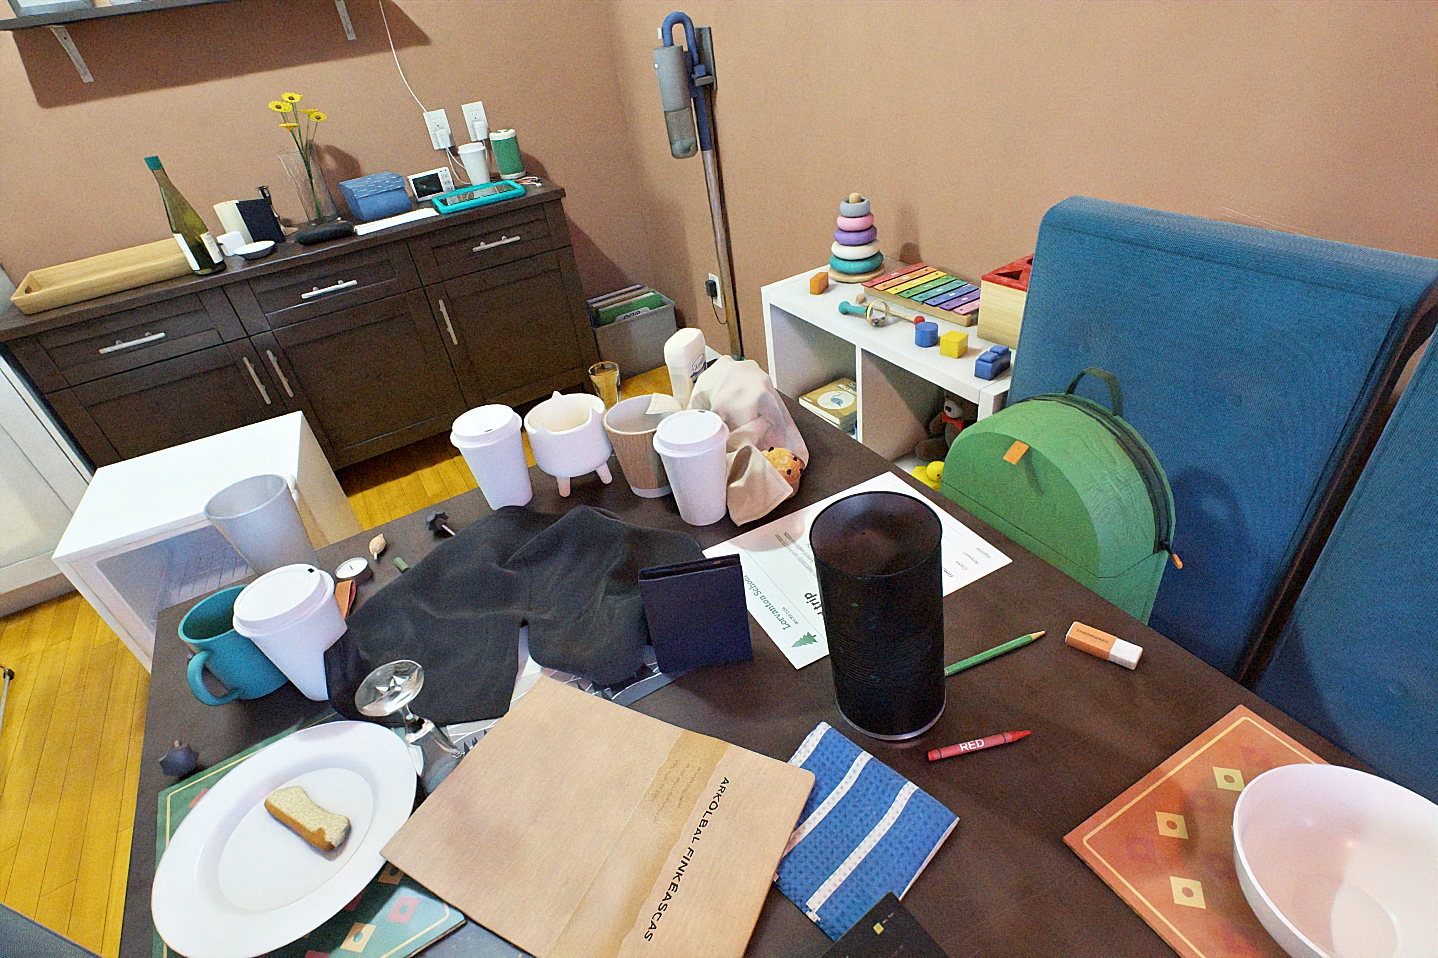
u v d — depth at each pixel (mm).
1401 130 894
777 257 2228
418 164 2507
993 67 1344
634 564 847
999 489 923
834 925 523
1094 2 1147
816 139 1857
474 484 2476
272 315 2113
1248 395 847
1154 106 1129
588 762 661
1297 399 802
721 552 879
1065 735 630
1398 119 893
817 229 1999
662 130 2560
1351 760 582
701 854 576
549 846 601
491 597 846
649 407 961
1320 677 853
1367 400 763
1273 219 1049
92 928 1378
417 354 2372
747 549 879
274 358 2130
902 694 608
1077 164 1275
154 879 599
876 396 1550
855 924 483
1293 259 788
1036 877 540
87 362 1953
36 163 2041
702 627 706
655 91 2495
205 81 2140
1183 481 937
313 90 2274
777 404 980
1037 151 1332
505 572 864
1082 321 992
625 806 621
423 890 583
